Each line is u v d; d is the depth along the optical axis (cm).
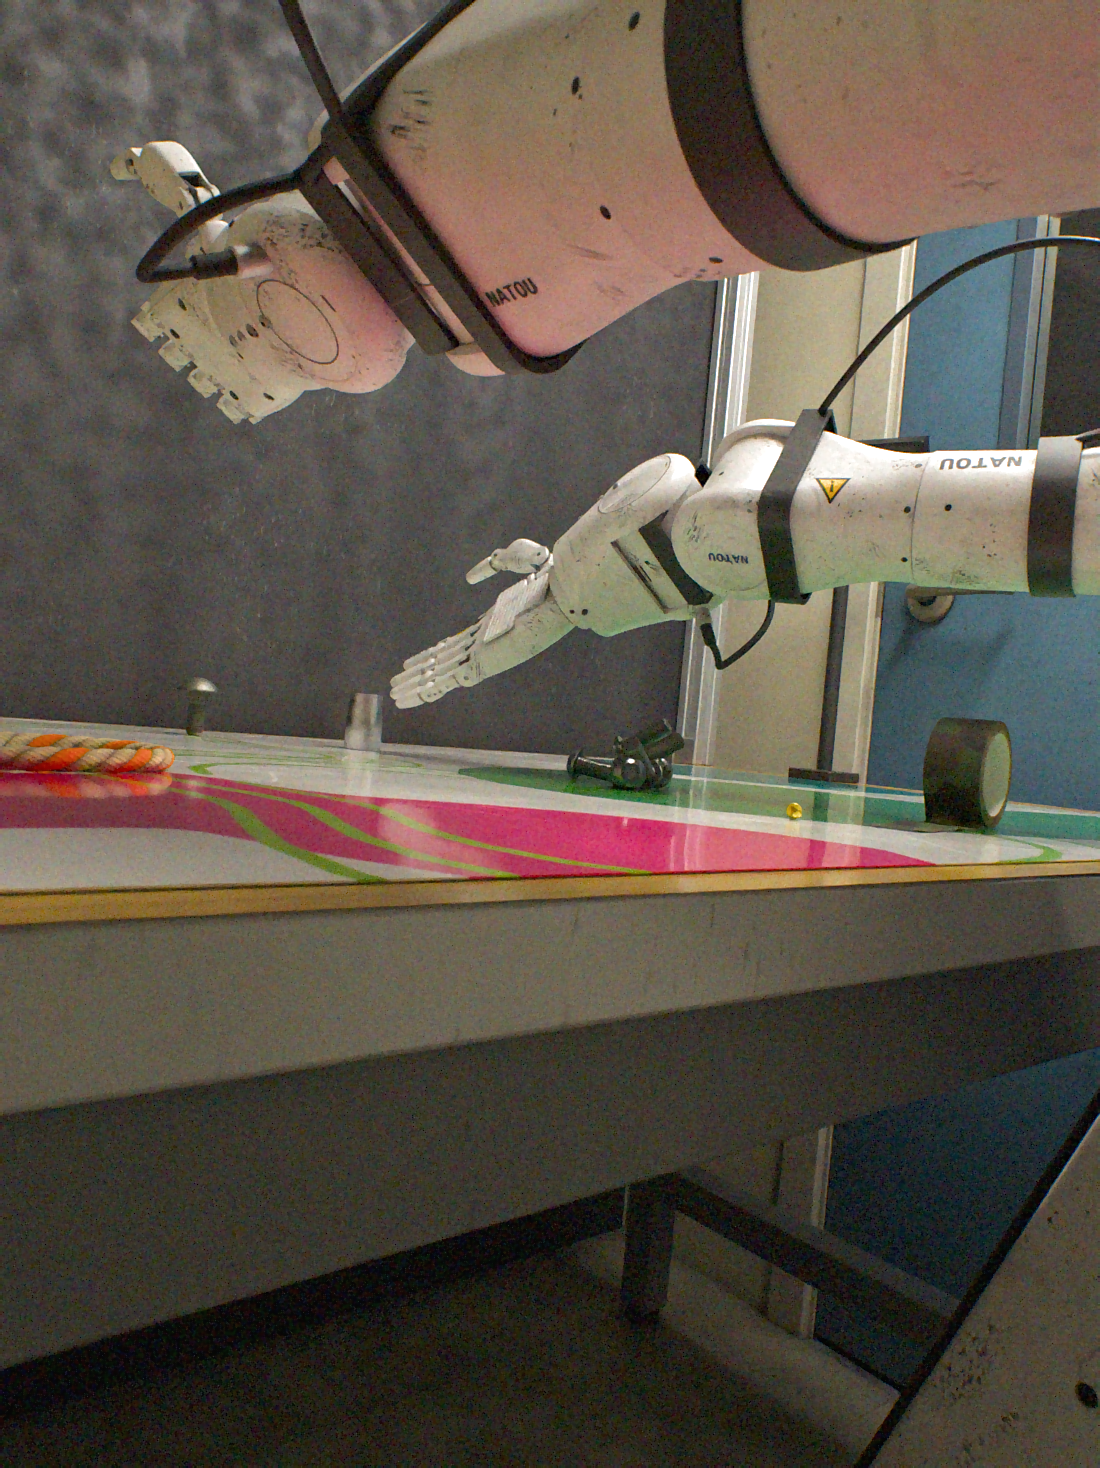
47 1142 17.2
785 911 27.7
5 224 89.6
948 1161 128.1
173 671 101.6
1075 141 18.8
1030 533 56.9
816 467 63.5
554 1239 158.7
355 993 19.5
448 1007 20.9
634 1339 137.2
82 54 92.9
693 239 26.3
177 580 101.4
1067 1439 35.0
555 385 128.9
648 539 69.8
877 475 61.8
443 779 58.2
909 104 19.7
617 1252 159.7
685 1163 27.3
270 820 31.1
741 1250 150.2
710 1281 154.0
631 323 136.7
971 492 58.6
